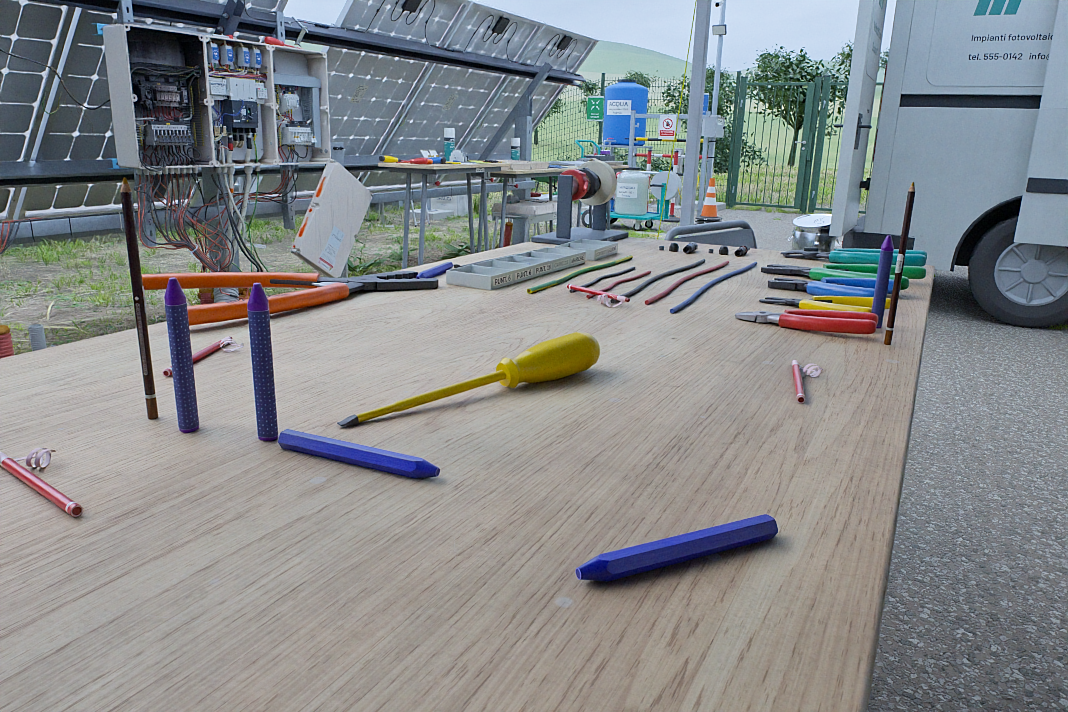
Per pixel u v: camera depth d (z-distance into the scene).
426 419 0.564
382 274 1.066
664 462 0.500
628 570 0.362
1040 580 1.801
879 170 4.553
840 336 0.843
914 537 1.991
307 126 3.706
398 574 0.364
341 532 0.401
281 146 3.679
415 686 0.290
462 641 0.317
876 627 0.334
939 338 4.099
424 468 0.461
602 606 0.344
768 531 0.400
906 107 4.405
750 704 0.285
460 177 6.716
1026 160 4.178
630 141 9.814
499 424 0.558
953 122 4.307
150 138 2.997
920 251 1.339
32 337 2.771
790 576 0.371
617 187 8.553
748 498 0.452
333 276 3.947
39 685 0.283
